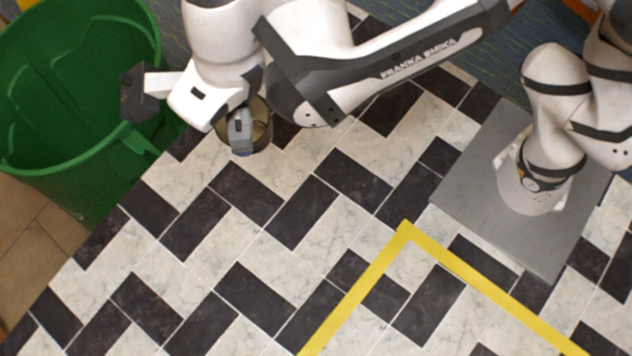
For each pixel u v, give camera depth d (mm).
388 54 512
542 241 1108
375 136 1230
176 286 1094
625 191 1166
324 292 1089
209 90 631
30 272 1909
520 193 1092
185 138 1235
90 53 1710
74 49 1664
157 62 1342
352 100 546
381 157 1208
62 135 1863
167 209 1164
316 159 1208
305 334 1054
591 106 787
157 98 675
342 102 540
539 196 1070
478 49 2299
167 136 1563
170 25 2380
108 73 1826
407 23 516
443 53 531
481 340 1041
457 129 1235
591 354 1018
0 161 1371
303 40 529
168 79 670
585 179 1164
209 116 627
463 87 1282
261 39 544
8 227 1986
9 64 1494
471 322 1057
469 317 1061
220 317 1068
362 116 1251
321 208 1162
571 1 1899
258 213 1159
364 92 544
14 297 1866
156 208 1165
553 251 1098
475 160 1187
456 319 1061
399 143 1222
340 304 1078
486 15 499
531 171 1016
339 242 1131
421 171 1194
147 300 1082
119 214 1160
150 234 1141
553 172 967
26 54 1545
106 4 1527
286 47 530
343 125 1242
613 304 1059
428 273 1101
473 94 1273
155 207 1166
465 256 1114
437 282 1093
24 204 2028
